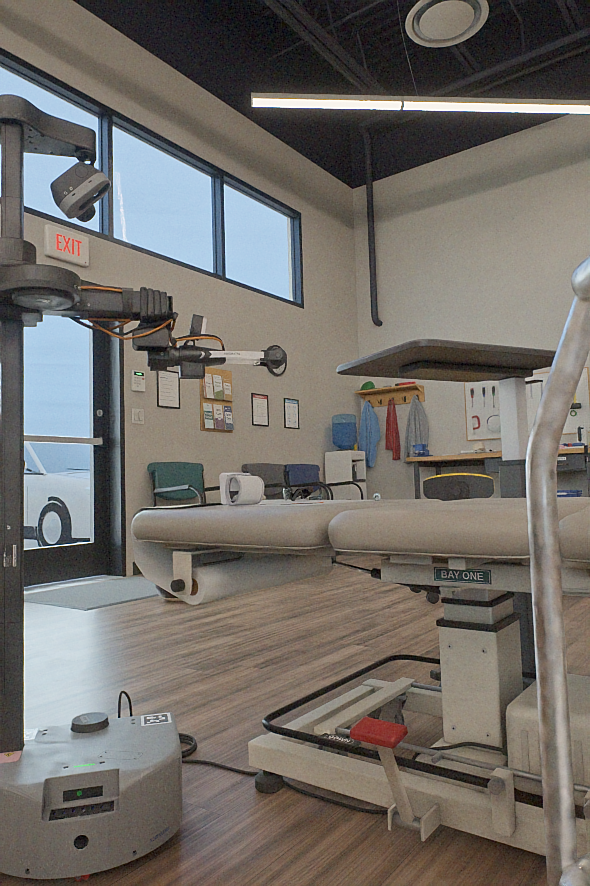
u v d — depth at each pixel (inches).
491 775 40.28
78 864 40.21
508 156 264.98
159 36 212.51
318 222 283.24
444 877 40.54
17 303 45.23
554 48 242.27
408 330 289.00
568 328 16.54
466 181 275.42
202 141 226.01
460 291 275.08
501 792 39.86
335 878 40.78
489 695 49.09
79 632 114.34
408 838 45.10
